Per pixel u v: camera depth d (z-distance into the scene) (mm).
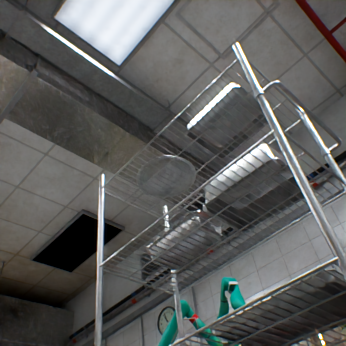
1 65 2756
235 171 1270
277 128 1064
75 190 4269
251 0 2973
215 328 979
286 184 1379
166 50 3179
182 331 1585
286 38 3238
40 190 4203
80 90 3177
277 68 3436
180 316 1629
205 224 1403
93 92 3311
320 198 3392
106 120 3206
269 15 3070
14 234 4705
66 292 5884
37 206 4386
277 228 3604
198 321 2598
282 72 3473
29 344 5110
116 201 4489
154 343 4251
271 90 3601
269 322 993
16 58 2806
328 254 3172
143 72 3300
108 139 3357
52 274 5467
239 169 1260
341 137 3566
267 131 3970
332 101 3789
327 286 877
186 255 1500
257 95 1184
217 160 3881
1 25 2677
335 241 798
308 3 3050
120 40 3016
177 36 3104
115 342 4775
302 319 1001
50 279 5556
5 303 5175
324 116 3820
